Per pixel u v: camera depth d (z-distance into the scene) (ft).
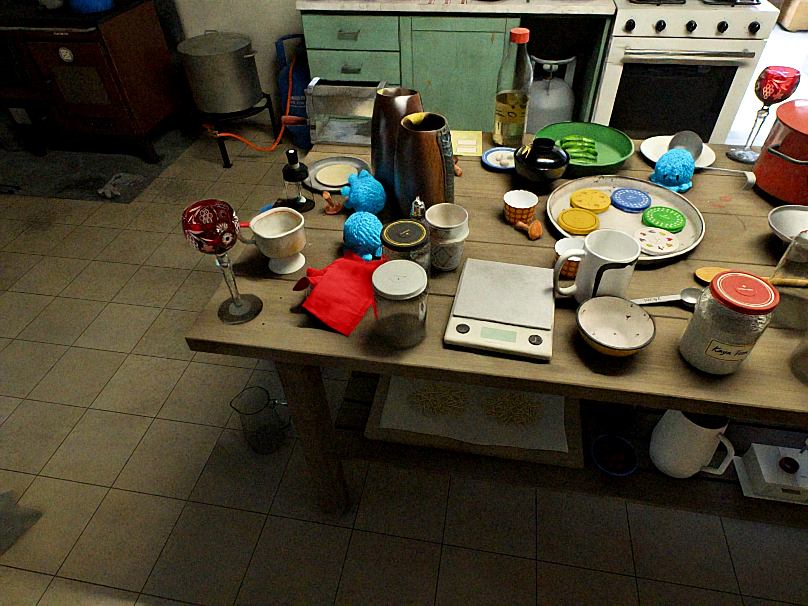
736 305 2.236
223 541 4.591
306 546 4.538
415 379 4.949
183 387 5.882
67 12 8.397
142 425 5.519
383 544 4.532
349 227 3.156
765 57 13.241
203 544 4.577
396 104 3.375
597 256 2.625
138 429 5.483
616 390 2.490
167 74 9.884
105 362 6.196
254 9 9.515
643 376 2.534
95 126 9.417
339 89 4.252
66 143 10.658
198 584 4.334
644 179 3.909
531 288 2.907
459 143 4.425
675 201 3.598
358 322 2.859
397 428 4.550
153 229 8.258
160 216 8.534
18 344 6.459
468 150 4.326
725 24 6.537
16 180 9.558
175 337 6.470
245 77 8.952
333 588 4.281
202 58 8.487
